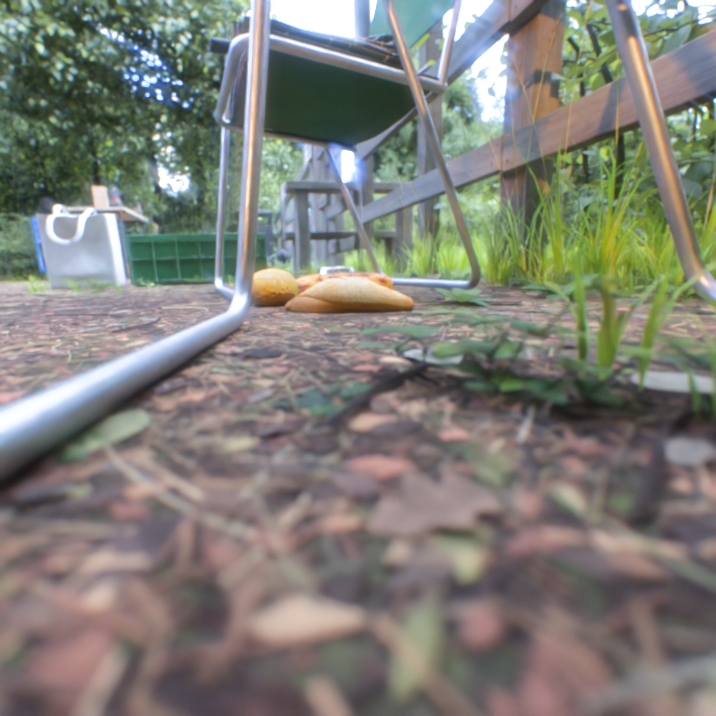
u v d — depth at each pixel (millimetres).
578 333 171
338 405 172
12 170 7844
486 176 1152
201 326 300
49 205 7680
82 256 1935
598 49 1401
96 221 1895
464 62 1189
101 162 8347
